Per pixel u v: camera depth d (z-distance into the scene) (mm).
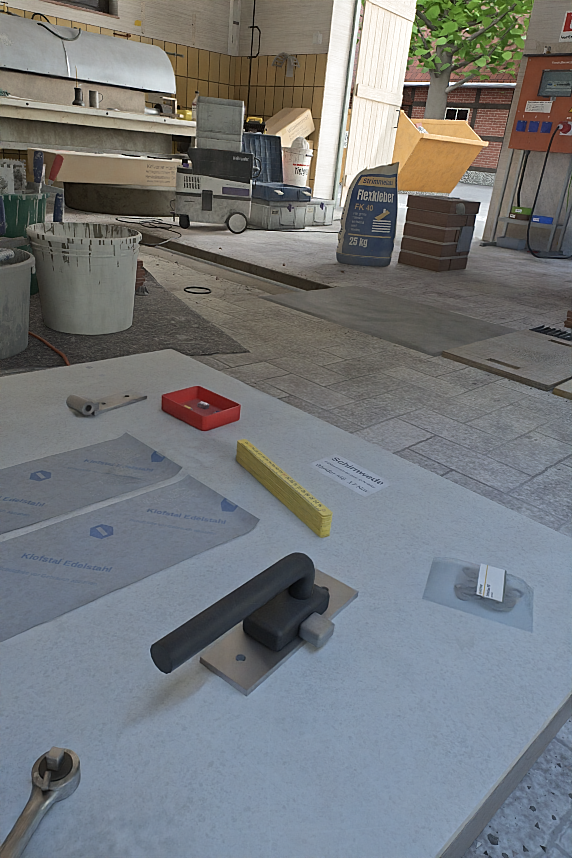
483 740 533
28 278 1660
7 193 2048
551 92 4570
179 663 479
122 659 578
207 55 6838
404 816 464
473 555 786
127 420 1061
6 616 614
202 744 504
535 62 4557
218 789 470
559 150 4578
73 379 1212
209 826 444
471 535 829
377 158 7321
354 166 7005
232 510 821
